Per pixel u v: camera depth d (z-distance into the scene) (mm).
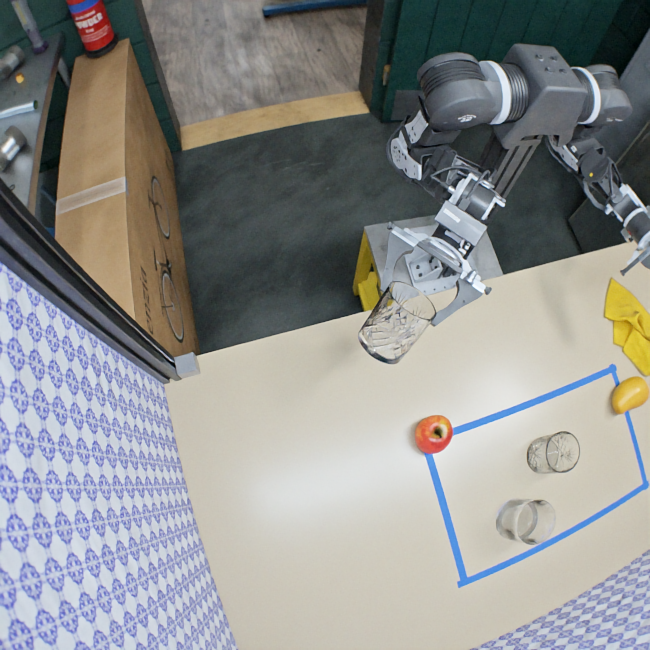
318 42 2232
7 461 292
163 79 1666
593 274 979
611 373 904
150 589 478
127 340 619
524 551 787
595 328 937
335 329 923
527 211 1913
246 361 899
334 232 1846
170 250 1518
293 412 871
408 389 889
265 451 846
